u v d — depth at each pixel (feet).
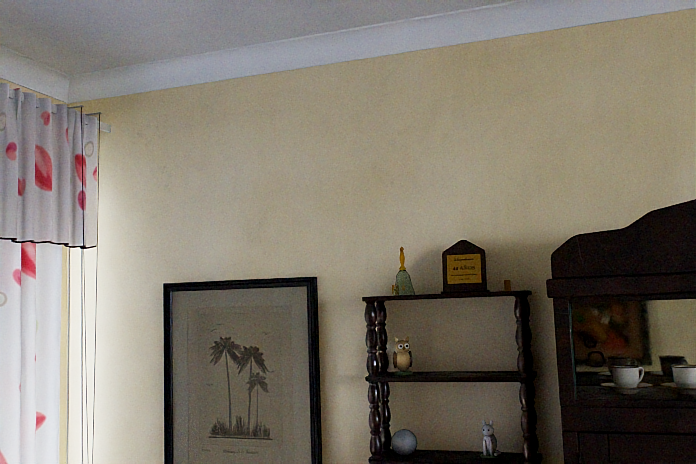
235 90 6.805
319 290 6.349
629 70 5.657
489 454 5.523
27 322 6.260
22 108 6.034
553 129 5.809
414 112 6.206
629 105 5.634
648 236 4.555
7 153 5.779
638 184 5.562
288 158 6.561
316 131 6.493
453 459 5.509
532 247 5.781
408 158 6.187
